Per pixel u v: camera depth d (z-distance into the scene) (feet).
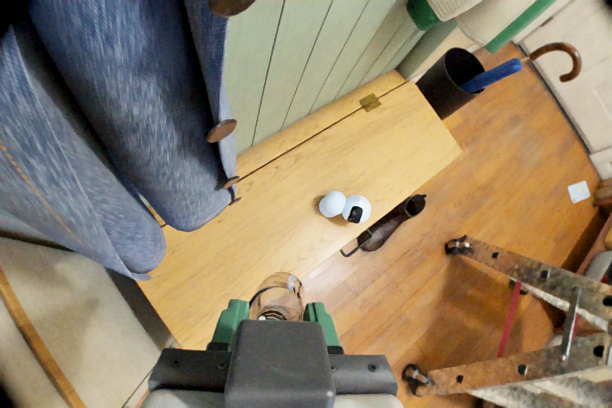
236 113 1.887
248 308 0.601
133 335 2.301
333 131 2.915
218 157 0.773
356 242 4.425
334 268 4.257
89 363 1.467
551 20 5.600
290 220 2.628
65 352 1.327
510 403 3.538
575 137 6.434
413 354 4.325
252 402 0.271
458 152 3.291
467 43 5.086
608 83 5.365
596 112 5.864
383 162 3.000
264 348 0.326
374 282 4.379
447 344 4.504
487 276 4.947
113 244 0.621
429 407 4.231
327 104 2.929
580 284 2.685
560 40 5.693
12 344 0.993
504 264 3.739
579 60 2.267
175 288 2.278
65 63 0.305
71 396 1.116
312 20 1.470
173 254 2.322
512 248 5.217
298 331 0.360
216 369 0.378
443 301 4.626
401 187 3.000
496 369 3.091
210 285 2.352
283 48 1.548
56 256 1.866
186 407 0.315
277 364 0.305
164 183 0.616
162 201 0.699
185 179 0.653
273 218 2.591
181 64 0.427
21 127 0.243
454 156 3.264
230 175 0.824
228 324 0.500
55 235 0.453
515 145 5.751
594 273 4.598
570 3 5.141
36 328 1.221
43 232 0.454
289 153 2.747
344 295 4.220
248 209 2.548
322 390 0.281
